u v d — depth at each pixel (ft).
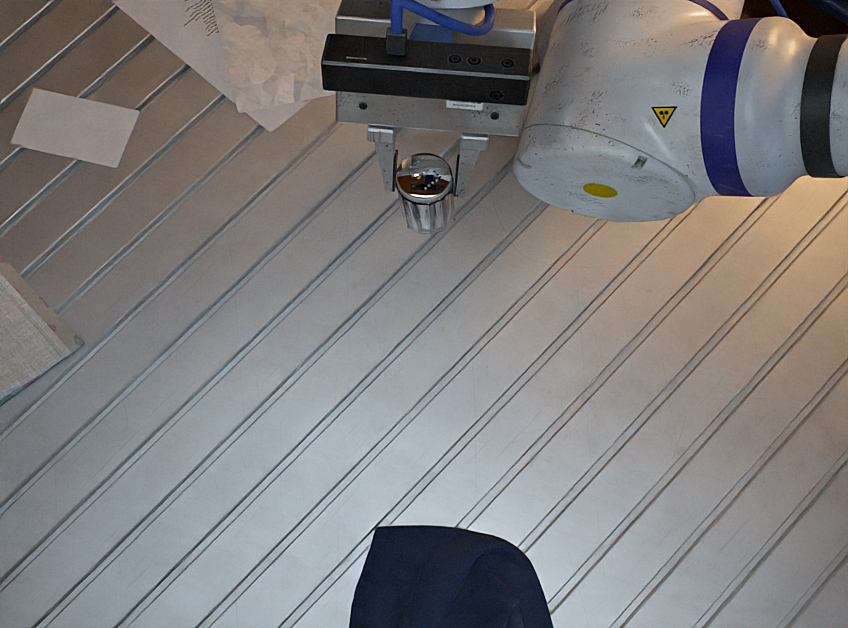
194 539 3.179
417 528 3.171
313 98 3.573
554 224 3.436
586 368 3.302
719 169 2.513
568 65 2.667
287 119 3.557
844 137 2.355
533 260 3.403
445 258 3.411
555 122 2.614
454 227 3.439
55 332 3.353
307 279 3.400
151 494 3.219
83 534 3.189
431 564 3.098
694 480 3.200
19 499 3.222
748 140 2.414
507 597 3.062
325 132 3.565
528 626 3.088
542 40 3.514
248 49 3.629
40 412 3.296
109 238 3.451
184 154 3.529
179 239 3.446
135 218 3.469
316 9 3.666
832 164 2.430
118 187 3.505
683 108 2.470
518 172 2.785
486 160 3.503
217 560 3.161
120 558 3.168
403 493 3.205
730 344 3.314
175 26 3.661
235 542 3.174
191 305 3.383
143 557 3.167
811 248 3.397
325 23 3.649
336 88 1.966
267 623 3.108
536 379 3.295
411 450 3.241
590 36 2.656
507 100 1.954
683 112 2.472
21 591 3.146
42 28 3.671
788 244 3.402
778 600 3.099
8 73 3.625
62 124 3.566
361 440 3.252
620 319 3.344
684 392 3.275
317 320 3.361
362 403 3.284
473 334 3.339
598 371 3.298
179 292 3.396
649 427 3.247
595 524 3.169
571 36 2.707
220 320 3.367
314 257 3.420
